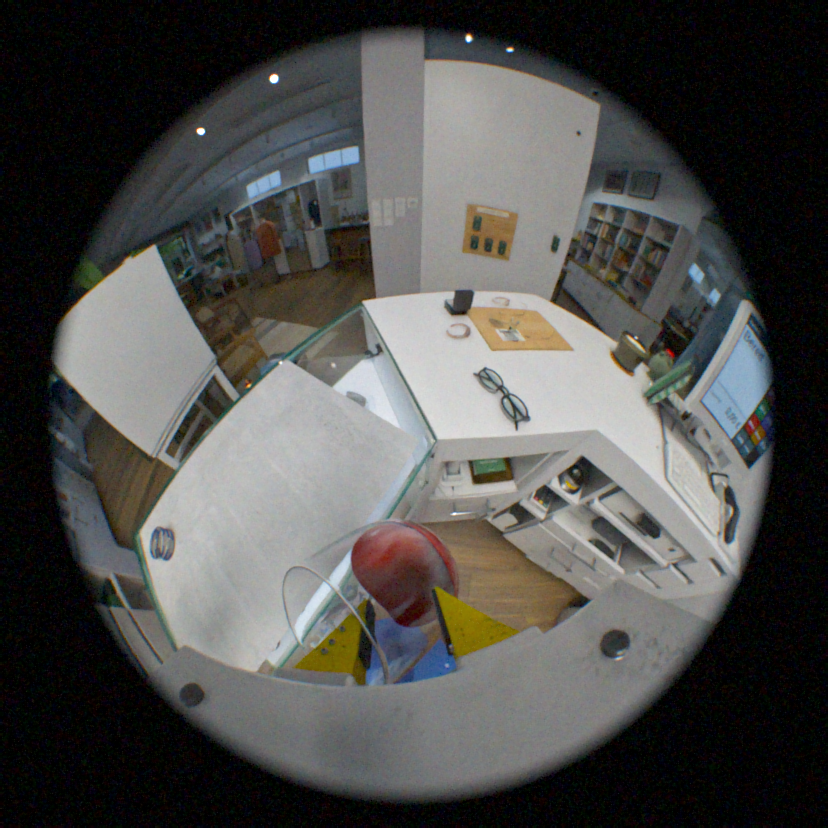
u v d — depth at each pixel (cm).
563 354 44.9
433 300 58.1
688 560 17.1
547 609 73.1
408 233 135.0
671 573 21.9
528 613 73.9
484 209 109.0
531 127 49.4
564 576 72.8
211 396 164.7
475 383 37.5
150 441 44.7
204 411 128.0
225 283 410.3
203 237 408.8
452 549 99.0
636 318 174.7
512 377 38.8
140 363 37.3
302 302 277.8
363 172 336.9
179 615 10.7
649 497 25.7
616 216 161.2
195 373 68.4
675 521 20.3
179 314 52.1
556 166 66.2
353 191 380.0
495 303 59.3
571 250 336.6
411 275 164.7
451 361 41.0
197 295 414.5
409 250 146.7
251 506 23.5
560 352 45.3
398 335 46.4
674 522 20.5
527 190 88.9
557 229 104.0
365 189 374.3
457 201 109.1
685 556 18.6
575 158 54.9
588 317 285.3
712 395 14.6
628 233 152.8
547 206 93.0
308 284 329.8
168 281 40.9
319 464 28.0
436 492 60.0
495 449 34.5
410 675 47.4
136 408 37.4
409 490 44.8
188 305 436.1
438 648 66.9
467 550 98.3
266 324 243.6
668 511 21.8
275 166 285.7
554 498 63.9
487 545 99.2
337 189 371.5
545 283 142.8
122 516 69.4
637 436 29.9
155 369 45.3
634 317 175.3
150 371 42.9
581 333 53.3
